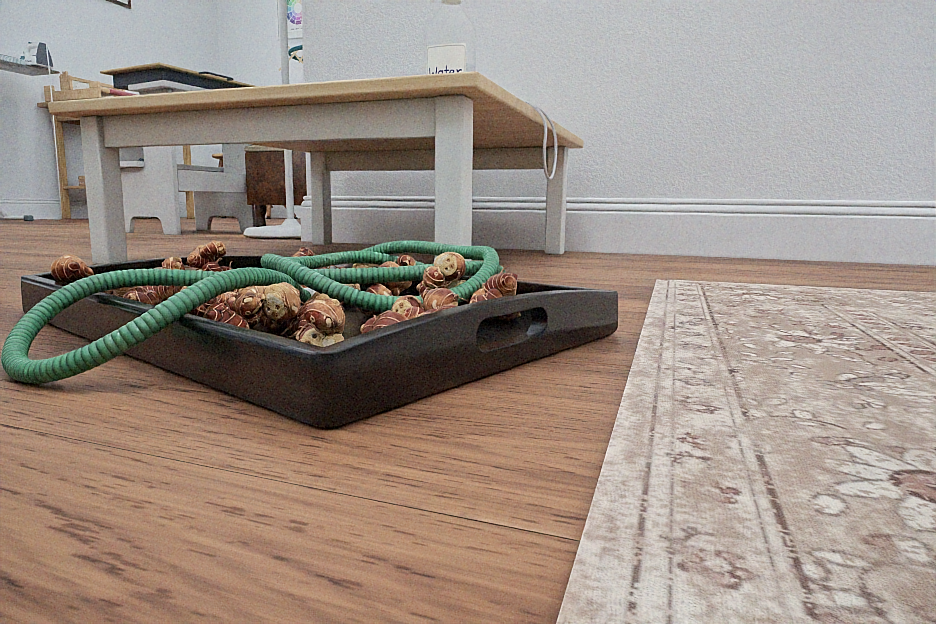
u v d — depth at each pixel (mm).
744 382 344
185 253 1274
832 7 1250
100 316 424
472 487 223
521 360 392
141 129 951
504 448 259
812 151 1304
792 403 307
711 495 206
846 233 1293
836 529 184
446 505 209
